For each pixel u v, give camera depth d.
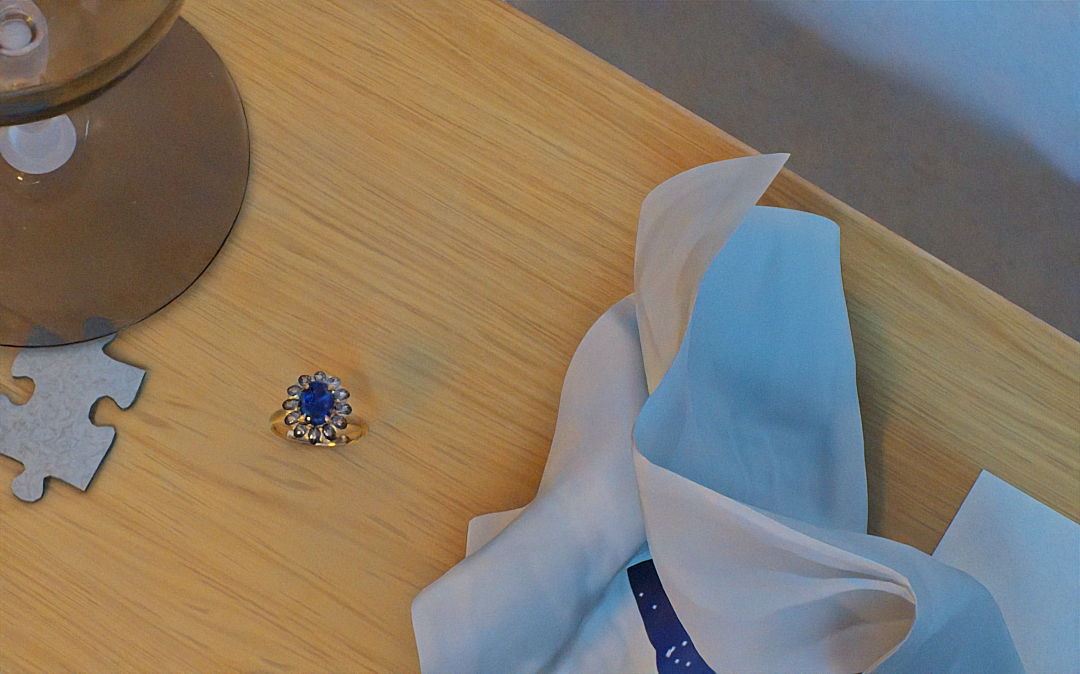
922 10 0.740
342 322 0.553
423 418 0.546
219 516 0.539
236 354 0.550
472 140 0.567
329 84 0.571
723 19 0.790
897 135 0.777
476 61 0.573
